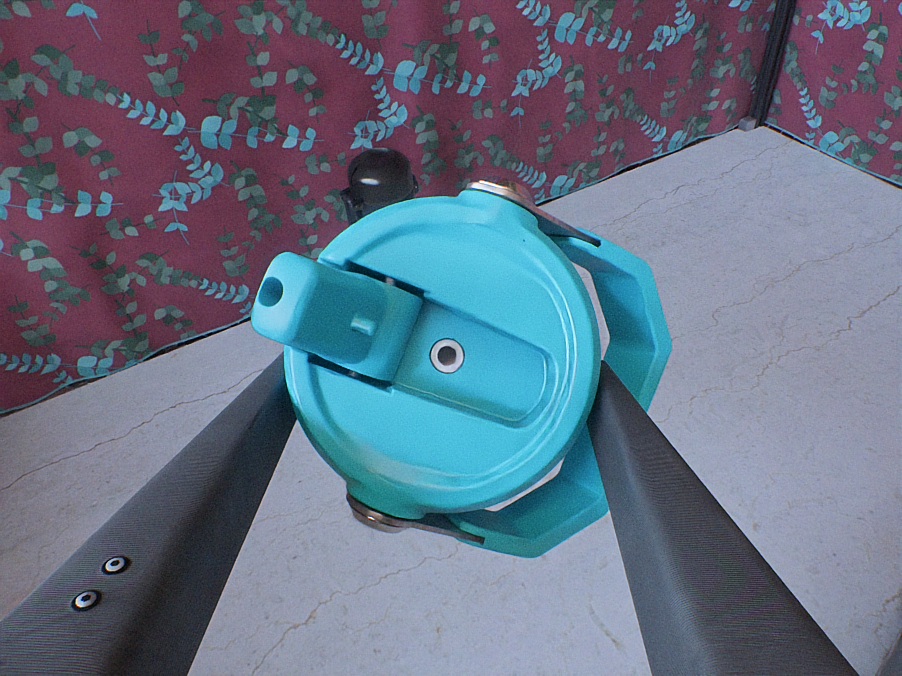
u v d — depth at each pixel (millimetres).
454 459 141
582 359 139
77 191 670
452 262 142
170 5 614
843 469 630
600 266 163
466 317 148
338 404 142
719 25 972
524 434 141
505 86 842
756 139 1080
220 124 701
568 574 578
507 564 589
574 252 158
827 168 1002
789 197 956
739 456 650
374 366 142
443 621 557
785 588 93
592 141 970
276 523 637
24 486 693
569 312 139
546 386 152
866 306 785
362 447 141
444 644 543
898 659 452
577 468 176
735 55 1013
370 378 158
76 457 716
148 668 86
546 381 153
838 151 1014
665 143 1056
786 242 883
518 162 930
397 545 610
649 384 167
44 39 583
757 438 663
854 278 821
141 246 737
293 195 795
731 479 632
